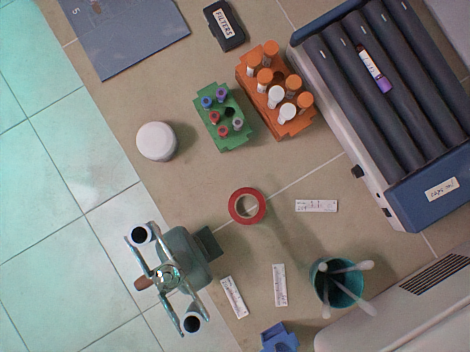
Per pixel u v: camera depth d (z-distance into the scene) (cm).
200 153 78.6
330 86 70.2
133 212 165.8
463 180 68.2
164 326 163.6
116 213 165.8
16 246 165.0
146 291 164.2
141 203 166.0
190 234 77.8
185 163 78.5
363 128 69.2
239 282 77.4
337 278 77.1
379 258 77.6
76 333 163.4
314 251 77.7
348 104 69.4
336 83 69.6
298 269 77.5
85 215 165.7
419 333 56.8
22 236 165.2
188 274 65.1
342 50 69.9
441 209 67.9
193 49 79.6
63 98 168.0
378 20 70.2
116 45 78.9
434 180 68.2
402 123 72.7
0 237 165.2
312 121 78.9
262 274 77.4
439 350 54.5
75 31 79.2
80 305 163.9
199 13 79.9
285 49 79.6
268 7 80.0
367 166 72.3
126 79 79.2
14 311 163.7
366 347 60.0
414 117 69.3
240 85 78.8
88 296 164.1
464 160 68.3
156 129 72.5
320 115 79.0
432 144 69.0
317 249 77.7
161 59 79.4
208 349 163.2
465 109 69.4
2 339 163.2
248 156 78.5
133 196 166.1
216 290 77.3
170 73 79.3
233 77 79.3
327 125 78.9
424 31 70.0
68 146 167.1
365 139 69.5
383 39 70.8
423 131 69.2
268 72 66.8
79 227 165.4
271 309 77.1
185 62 79.4
